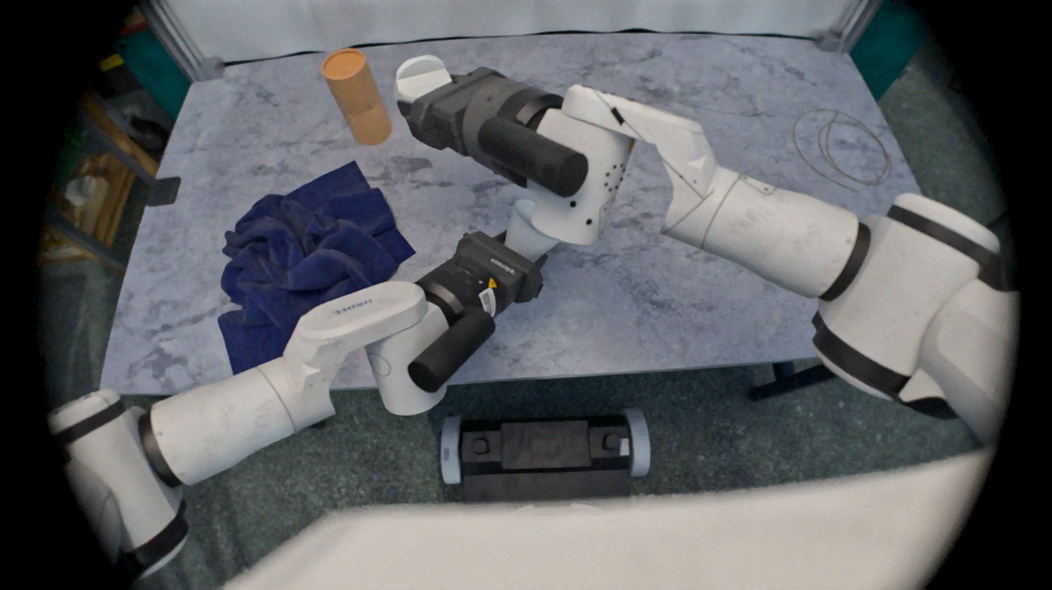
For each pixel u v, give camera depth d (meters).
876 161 0.774
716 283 0.679
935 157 1.791
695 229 0.314
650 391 1.410
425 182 0.752
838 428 1.356
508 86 0.375
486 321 0.416
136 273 0.692
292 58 0.880
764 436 1.352
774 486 1.295
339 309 0.364
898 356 0.250
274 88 0.847
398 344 0.371
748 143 0.784
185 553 1.212
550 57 0.866
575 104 0.314
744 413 1.381
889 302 0.250
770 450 1.336
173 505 0.282
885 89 1.317
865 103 0.833
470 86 0.435
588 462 1.152
